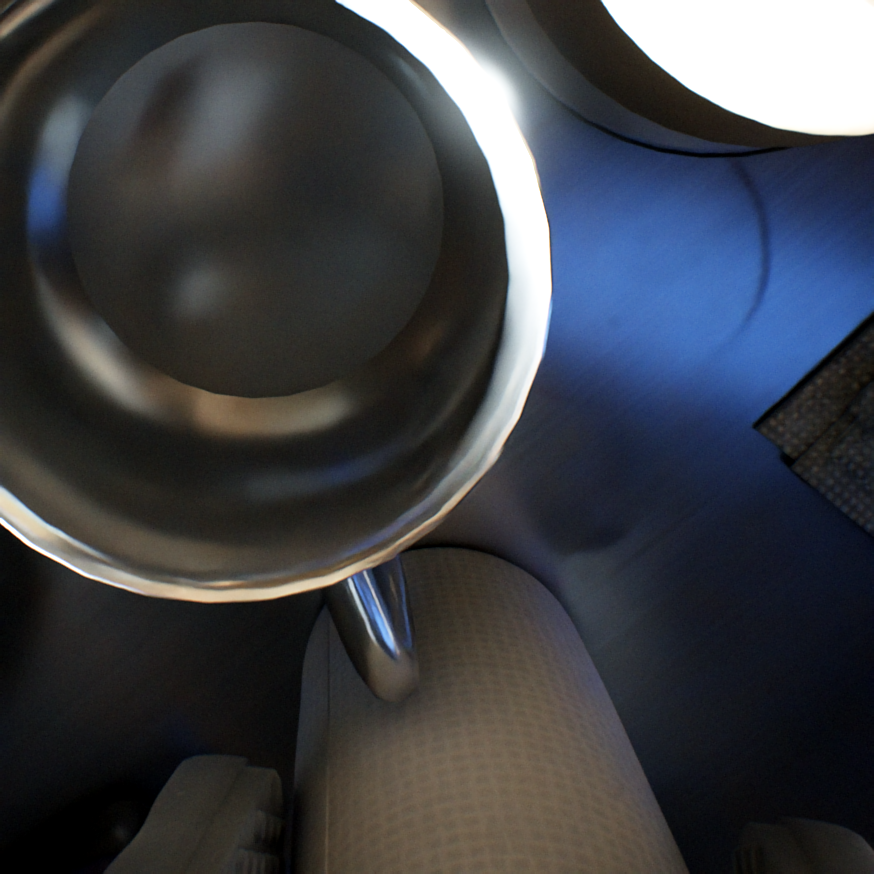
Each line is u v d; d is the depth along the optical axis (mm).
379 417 135
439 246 157
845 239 155
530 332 102
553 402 161
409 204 156
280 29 154
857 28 68
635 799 113
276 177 156
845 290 156
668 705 166
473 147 115
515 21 134
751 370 159
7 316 129
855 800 167
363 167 156
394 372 146
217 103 155
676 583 164
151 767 173
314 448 136
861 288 156
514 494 163
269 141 156
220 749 172
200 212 158
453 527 164
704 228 156
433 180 155
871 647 163
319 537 111
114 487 121
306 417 149
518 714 119
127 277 160
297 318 159
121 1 112
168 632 169
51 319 143
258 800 111
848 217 155
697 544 163
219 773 114
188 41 154
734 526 162
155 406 148
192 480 129
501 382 104
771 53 80
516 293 105
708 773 168
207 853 98
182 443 140
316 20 135
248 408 157
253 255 158
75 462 121
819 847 101
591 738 120
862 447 154
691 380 159
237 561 110
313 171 156
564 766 111
